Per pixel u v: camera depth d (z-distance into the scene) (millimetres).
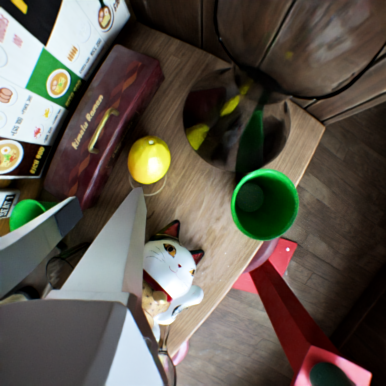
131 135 360
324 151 1218
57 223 117
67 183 303
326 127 1206
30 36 209
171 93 352
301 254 1273
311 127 347
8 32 196
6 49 199
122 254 67
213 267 372
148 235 372
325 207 1245
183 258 306
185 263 306
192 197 364
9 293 382
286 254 1264
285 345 575
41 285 386
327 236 1258
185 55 346
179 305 310
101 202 371
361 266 1265
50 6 213
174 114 355
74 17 237
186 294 319
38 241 97
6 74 207
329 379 435
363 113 1186
